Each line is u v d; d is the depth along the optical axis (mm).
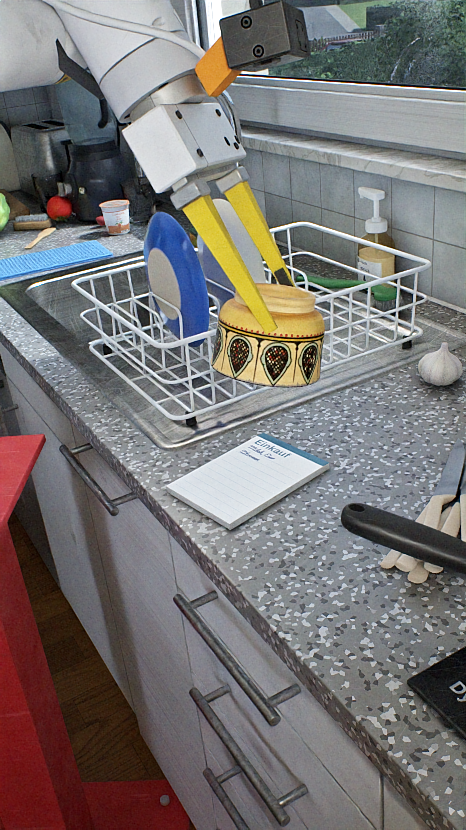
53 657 1906
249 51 522
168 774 1434
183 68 548
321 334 607
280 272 648
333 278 1410
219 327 611
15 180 2355
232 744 850
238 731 951
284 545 753
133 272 1635
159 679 1246
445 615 652
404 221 1272
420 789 517
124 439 964
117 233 1806
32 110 2619
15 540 2343
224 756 1046
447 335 1140
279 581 708
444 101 1173
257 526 784
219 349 611
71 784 1277
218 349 612
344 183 1377
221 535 776
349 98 1349
